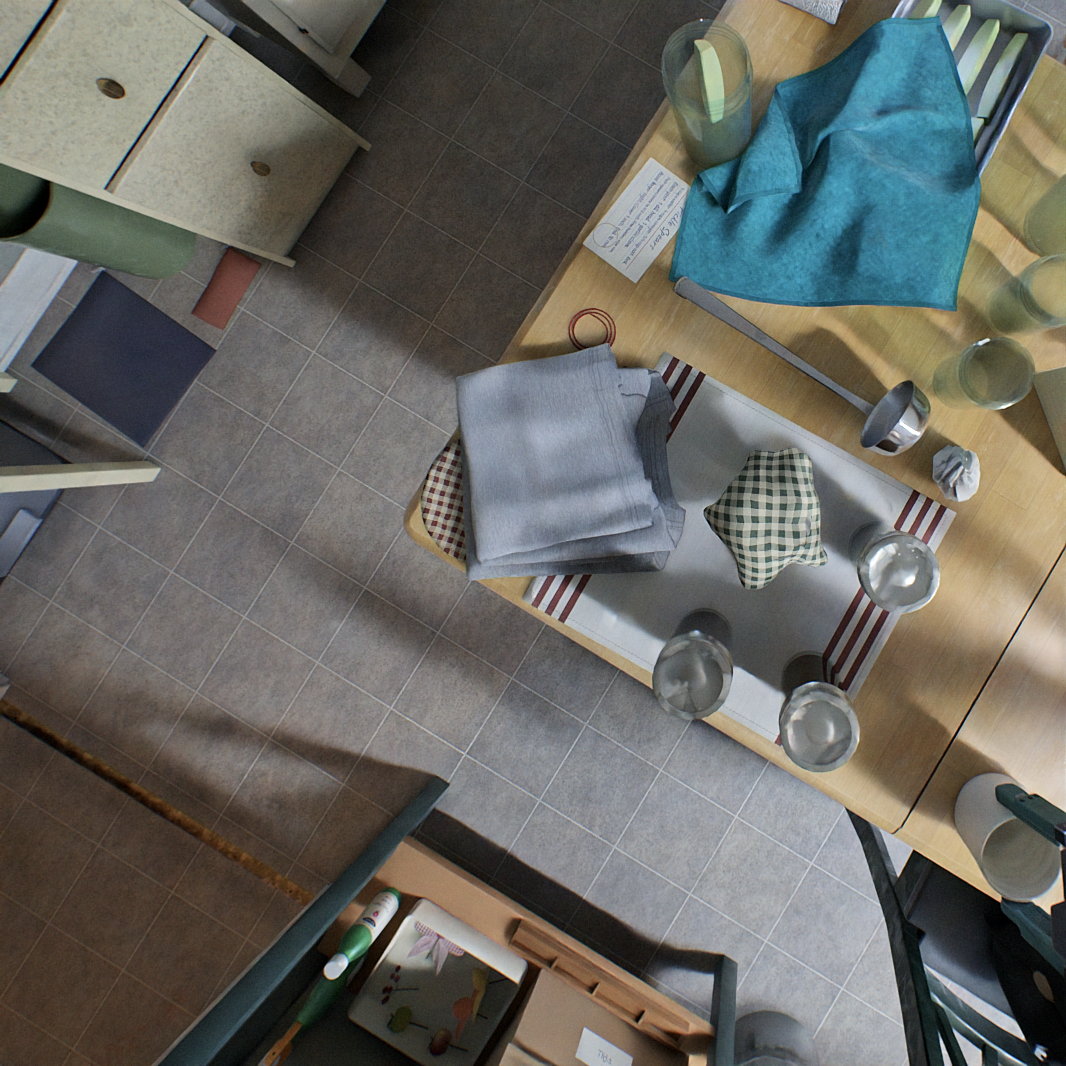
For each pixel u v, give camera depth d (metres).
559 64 1.352
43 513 1.297
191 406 1.318
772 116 0.549
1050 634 0.549
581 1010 1.066
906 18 0.571
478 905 1.109
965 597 0.551
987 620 0.550
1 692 1.283
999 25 0.565
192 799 1.283
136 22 0.855
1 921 1.272
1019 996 0.762
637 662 0.546
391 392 1.320
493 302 1.329
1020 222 0.566
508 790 1.284
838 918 1.273
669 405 0.547
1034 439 0.557
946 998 0.783
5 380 1.299
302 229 1.329
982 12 0.560
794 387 0.559
